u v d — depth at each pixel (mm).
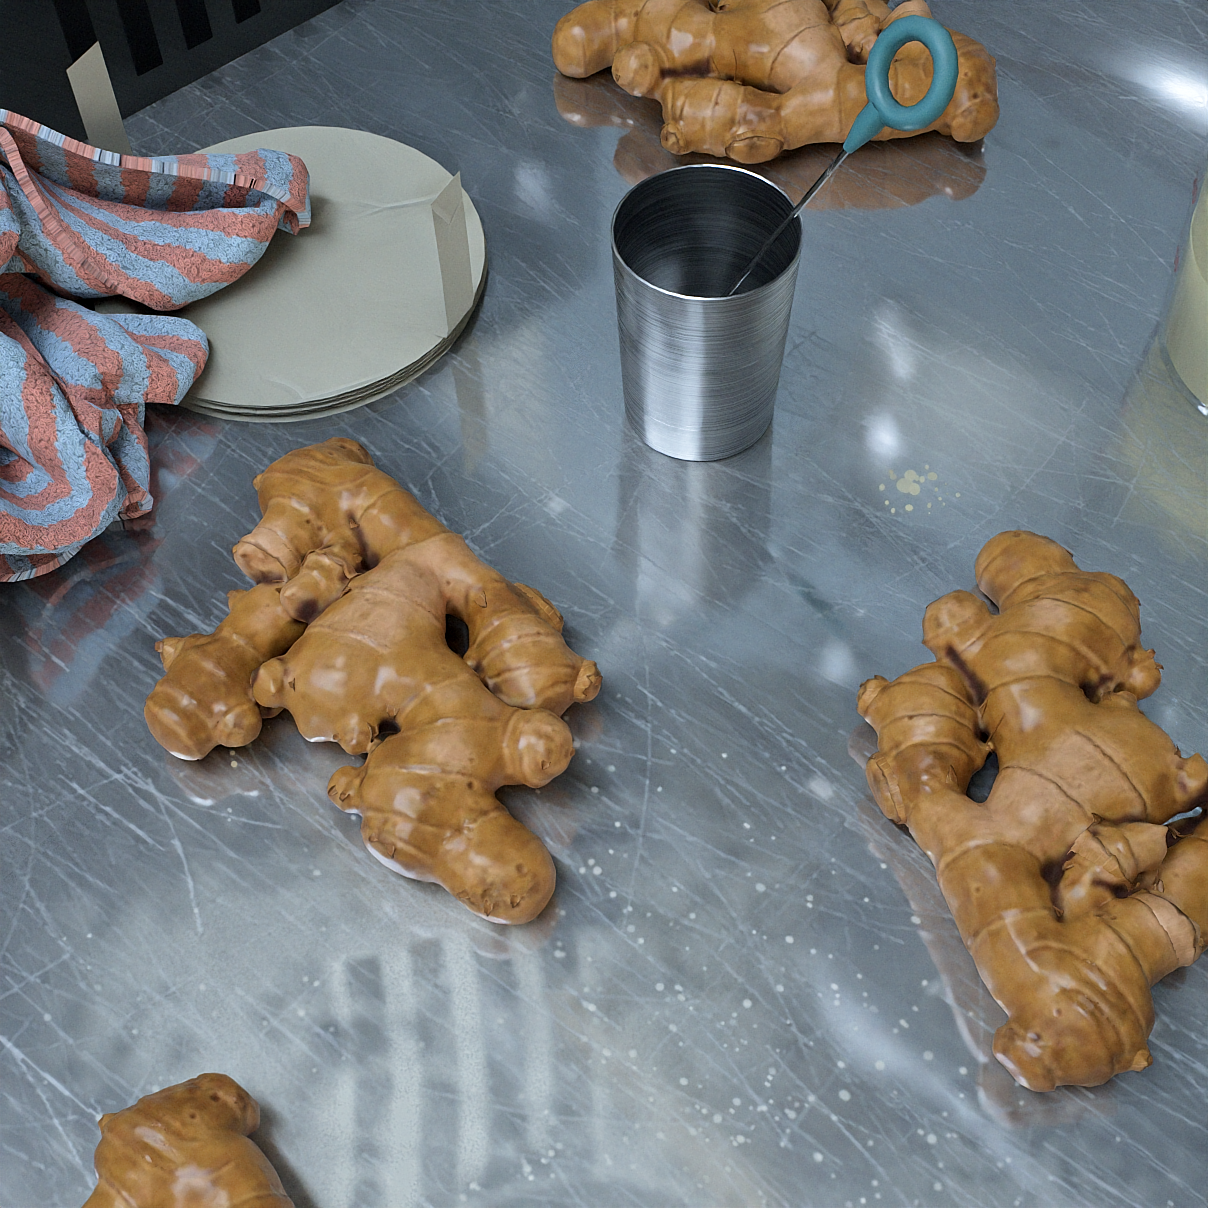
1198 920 466
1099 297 624
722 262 577
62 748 524
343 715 496
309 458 543
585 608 550
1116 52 702
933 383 602
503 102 690
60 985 481
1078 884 460
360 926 489
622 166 668
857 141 503
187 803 512
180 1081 465
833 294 627
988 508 571
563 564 560
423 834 472
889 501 573
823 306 624
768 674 535
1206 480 576
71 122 788
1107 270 632
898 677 508
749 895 493
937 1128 455
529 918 480
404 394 603
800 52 654
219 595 555
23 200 595
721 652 540
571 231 648
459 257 588
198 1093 435
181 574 560
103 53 777
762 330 534
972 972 479
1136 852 461
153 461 587
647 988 478
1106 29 710
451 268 586
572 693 514
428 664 497
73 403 553
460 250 587
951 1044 467
